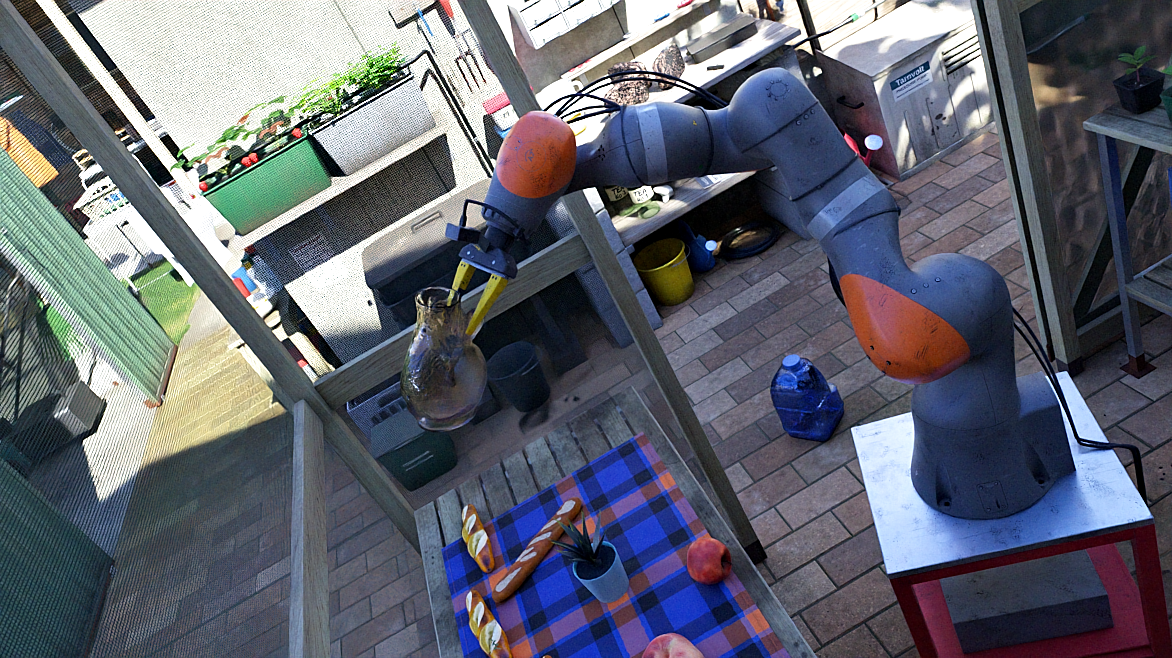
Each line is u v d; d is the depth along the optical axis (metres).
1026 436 1.442
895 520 1.557
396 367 1.830
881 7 3.613
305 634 1.209
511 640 1.487
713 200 3.805
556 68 3.376
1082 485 1.449
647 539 1.531
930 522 1.522
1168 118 1.815
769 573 2.302
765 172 3.474
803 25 3.554
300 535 1.392
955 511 1.501
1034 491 1.456
